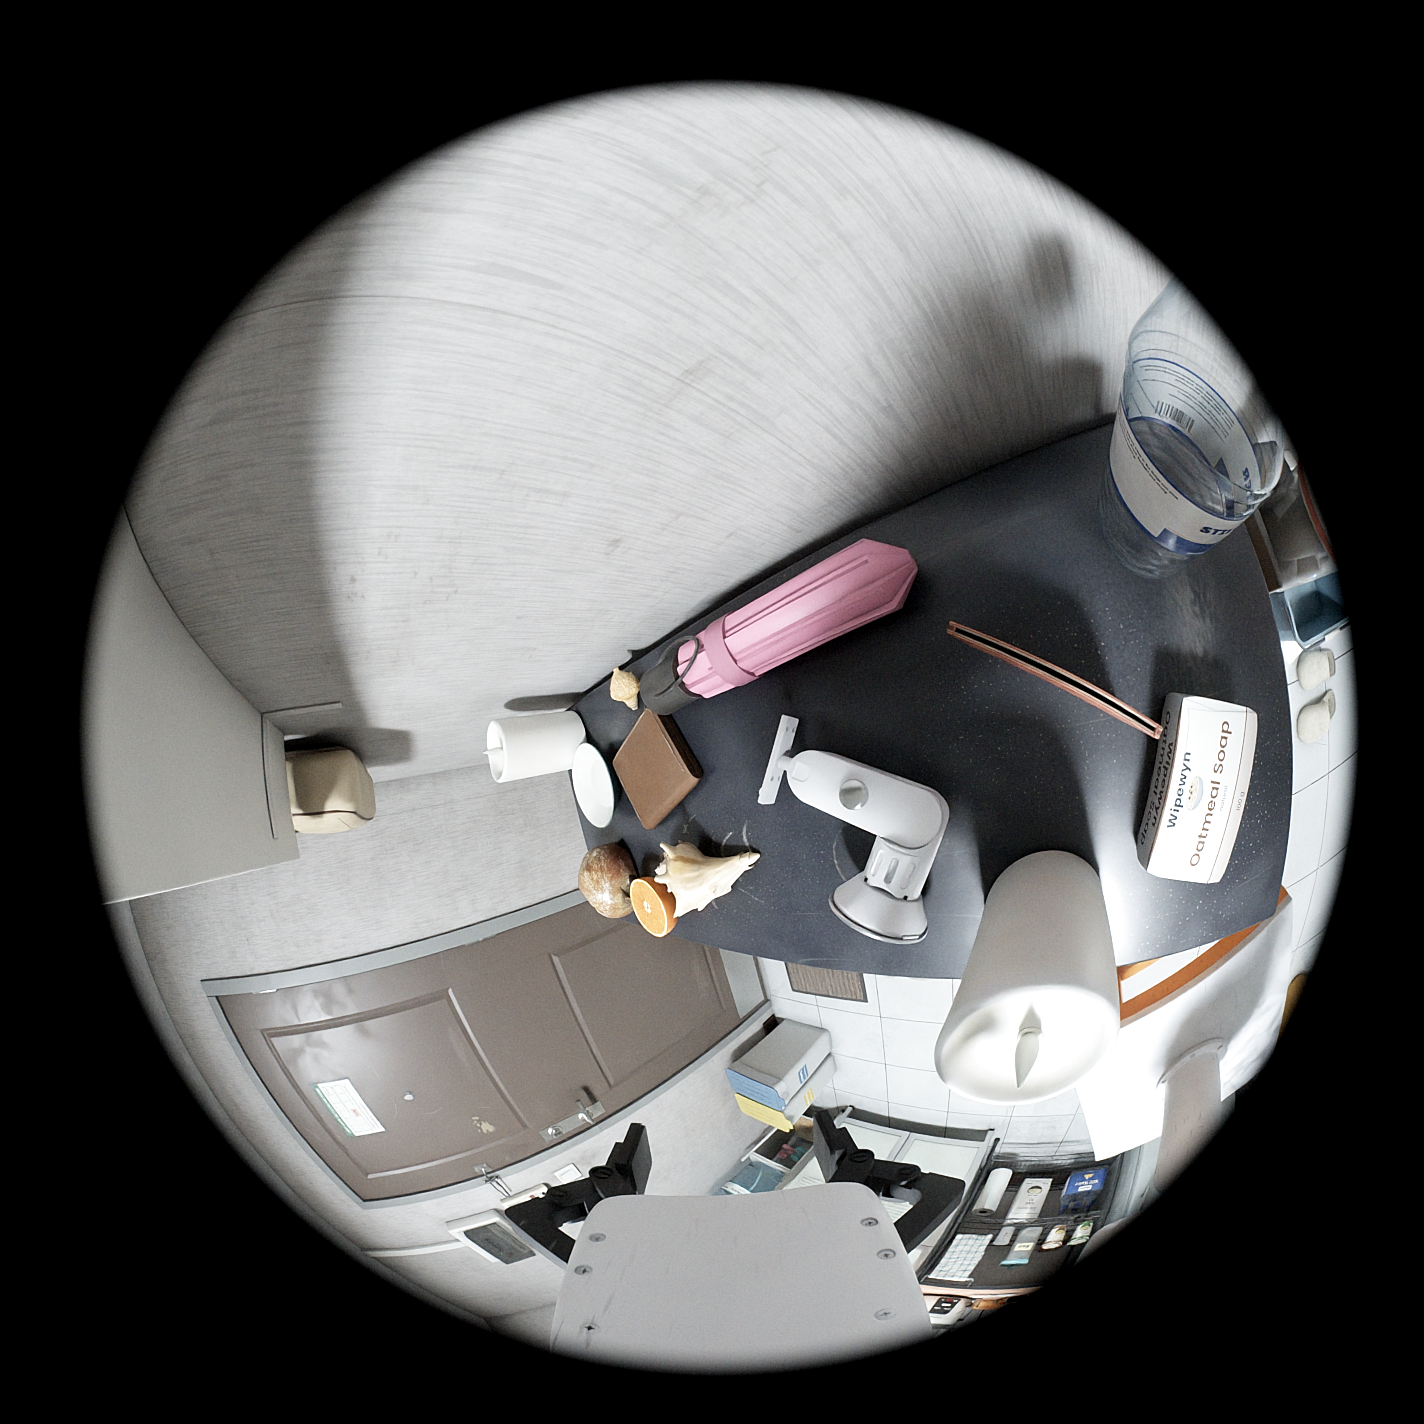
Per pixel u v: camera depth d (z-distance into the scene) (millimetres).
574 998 1011
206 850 76
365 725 369
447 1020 720
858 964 268
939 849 221
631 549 234
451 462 113
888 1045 1141
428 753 649
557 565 225
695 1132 1085
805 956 305
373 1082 466
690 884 333
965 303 67
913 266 56
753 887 339
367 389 58
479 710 486
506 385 90
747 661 260
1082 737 153
